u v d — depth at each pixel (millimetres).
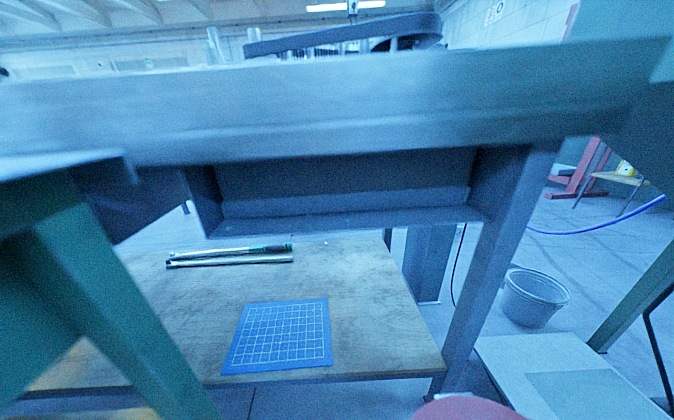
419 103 219
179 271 918
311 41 423
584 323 848
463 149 346
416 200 387
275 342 598
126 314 217
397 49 438
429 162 355
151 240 1690
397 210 401
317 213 411
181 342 618
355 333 610
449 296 1010
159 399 271
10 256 165
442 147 269
